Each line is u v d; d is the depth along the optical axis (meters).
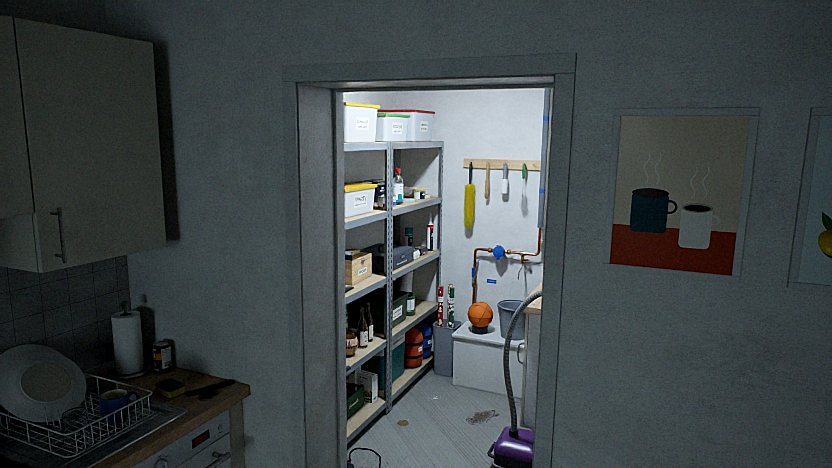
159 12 2.005
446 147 4.261
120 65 1.822
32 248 1.647
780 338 1.362
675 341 1.462
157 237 2.014
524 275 4.166
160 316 2.252
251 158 1.938
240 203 1.990
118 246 1.872
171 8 1.979
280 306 1.989
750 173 1.316
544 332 1.592
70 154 1.695
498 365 4.015
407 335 4.190
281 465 2.108
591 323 1.545
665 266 1.429
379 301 3.798
